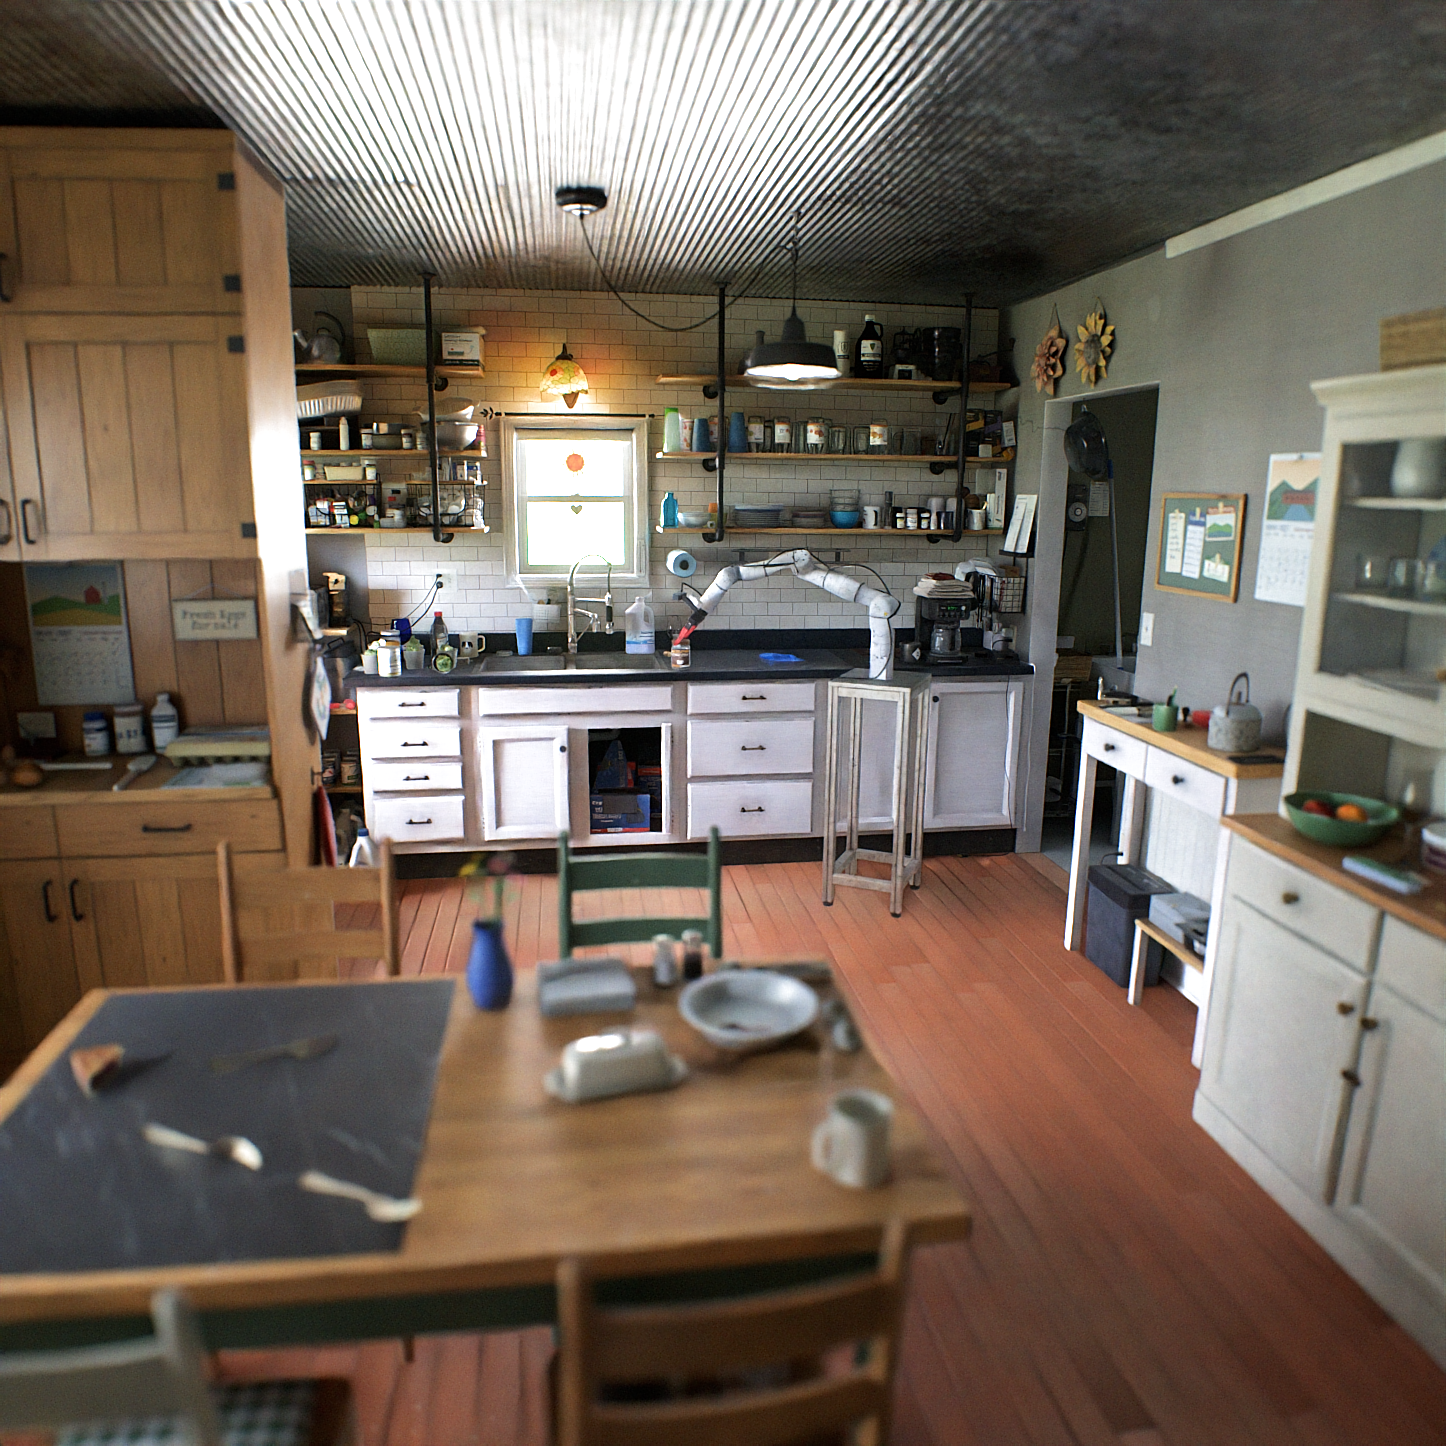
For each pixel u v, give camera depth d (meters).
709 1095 1.606
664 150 2.708
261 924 2.844
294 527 2.980
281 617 2.824
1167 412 3.601
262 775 2.838
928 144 2.622
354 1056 1.698
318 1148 1.454
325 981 1.962
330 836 3.139
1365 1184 2.173
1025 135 2.543
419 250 3.838
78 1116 1.510
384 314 4.563
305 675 3.076
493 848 4.530
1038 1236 2.371
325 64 2.121
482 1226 1.306
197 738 2.978
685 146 2.671
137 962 2.814
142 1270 1.209
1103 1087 2.984
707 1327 1.003
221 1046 1.719
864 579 5.144
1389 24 1.849
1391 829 2.521
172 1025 1.783
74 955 2.781
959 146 2.640
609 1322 0.994
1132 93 2.237
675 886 2.295
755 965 2.053
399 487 4.728
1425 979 2.003
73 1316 1.243
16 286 2.418
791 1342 1.027
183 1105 1.548
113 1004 1.850
